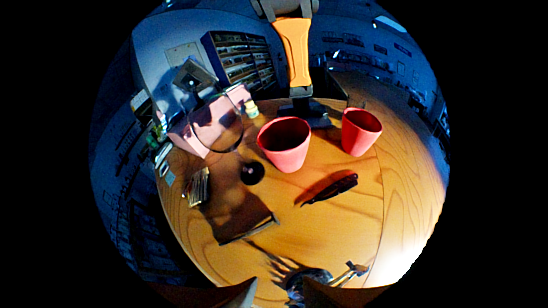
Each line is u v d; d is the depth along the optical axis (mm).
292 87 250
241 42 1198
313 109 355
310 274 75
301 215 166
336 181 184
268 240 146
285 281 75
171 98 757
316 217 154
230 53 1104
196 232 169
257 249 136
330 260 85
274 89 2646
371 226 92
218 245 146
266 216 182
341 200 158
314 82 2737
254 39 1532
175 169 388
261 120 432
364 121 190
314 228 141
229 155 335
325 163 225
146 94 477
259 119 443
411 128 144
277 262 110
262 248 136
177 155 483
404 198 71
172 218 201
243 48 1294
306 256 107
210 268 98
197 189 249
